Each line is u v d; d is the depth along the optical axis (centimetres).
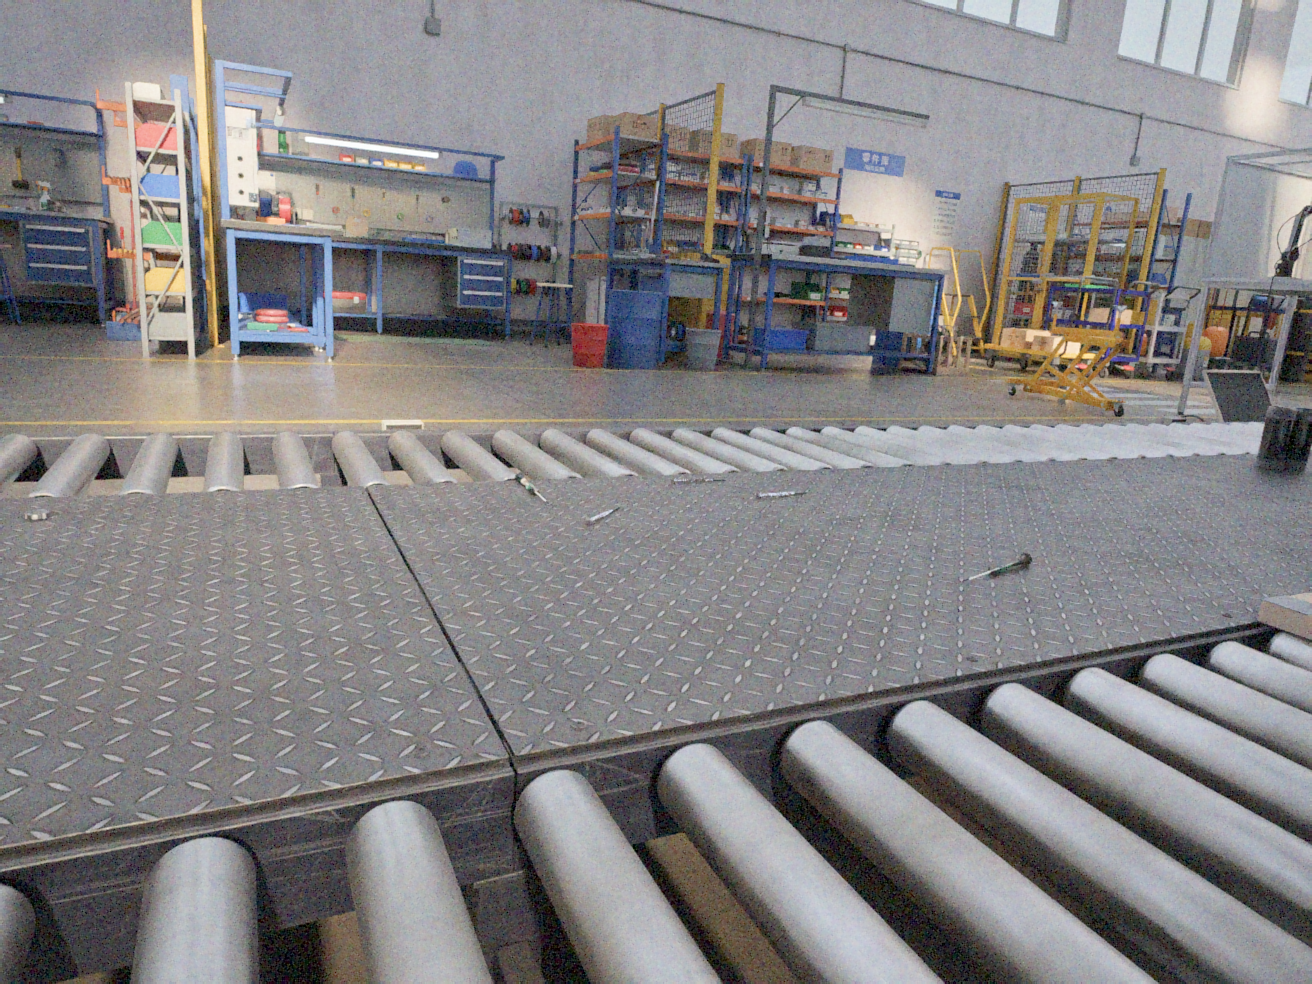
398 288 821.3
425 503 128.4
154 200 476.9
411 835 53.0
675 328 680.8
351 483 146.5
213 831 53.6
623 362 623.1
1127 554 127.9
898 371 767.0
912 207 1057.6
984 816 65.5
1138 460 213.3
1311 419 212.1
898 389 610.6
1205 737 73.8
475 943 46.4
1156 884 54.3
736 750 70.5
